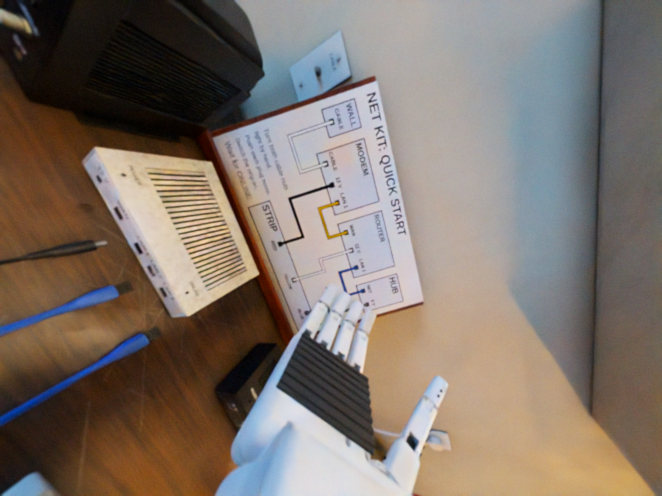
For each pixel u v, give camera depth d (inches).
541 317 14.10
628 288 10.37
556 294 13.32
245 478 2.73
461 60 11.19
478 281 14.79
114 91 7.25
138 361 7.93
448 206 13.84
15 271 5.90
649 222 8.86
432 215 14.40
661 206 8.32
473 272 14.71
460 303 15.83
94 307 7.15
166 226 8.41
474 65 11.07
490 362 16.59
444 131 12.53
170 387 8.70
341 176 13.26
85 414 6.55
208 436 9.68
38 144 6.70
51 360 6.16
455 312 16.22
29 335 5.91
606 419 13.68
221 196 11.18
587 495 17.54
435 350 18.09
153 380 8.23
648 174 8.54
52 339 6.25
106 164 7.06
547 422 16.58
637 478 15.49
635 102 8.48
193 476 8.85
